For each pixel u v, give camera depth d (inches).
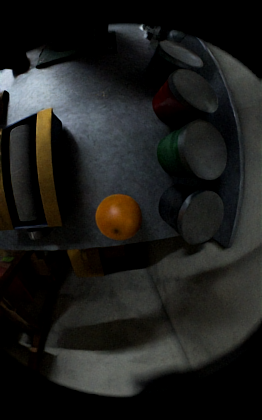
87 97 6.11
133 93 6.43
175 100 4.68
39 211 6.23
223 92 4.16
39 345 9.88
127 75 5.78
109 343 14.50
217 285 8.43
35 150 5.42
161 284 24.19
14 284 16.92
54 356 9.08
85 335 15.82
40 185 5.52
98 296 26.62
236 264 6.65
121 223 6.31
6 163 5.60
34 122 5.05
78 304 23.69
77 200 8.22
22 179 5.18
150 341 14.56
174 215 6.85
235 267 6.70
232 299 6.15
